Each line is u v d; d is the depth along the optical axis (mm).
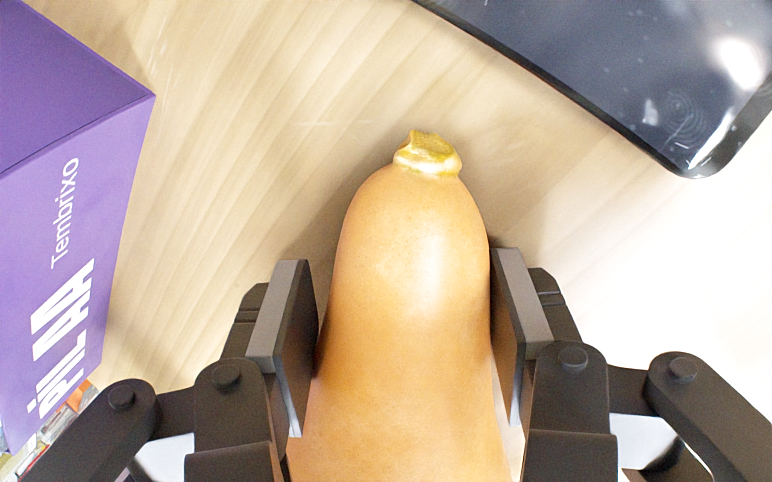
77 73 130
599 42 92
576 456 63
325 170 137
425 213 105
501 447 128
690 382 78
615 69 94
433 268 105
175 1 125
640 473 85
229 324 179
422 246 104
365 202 111
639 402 82
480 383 117
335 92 125
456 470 112
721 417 70
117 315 202
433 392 109
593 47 93
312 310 129
